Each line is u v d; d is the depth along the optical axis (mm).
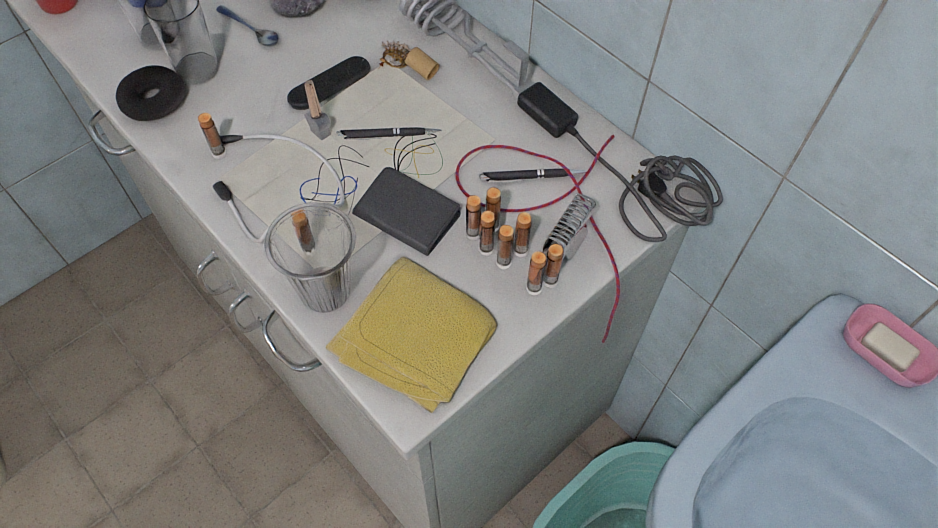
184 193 980
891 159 744
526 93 1032
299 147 1018
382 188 954
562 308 894
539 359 962
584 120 1043
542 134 1031
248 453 1622
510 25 1095
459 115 1047
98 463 1611
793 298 973
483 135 1028
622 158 1009
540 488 1584
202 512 1559
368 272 919
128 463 1611
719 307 1108
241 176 993
